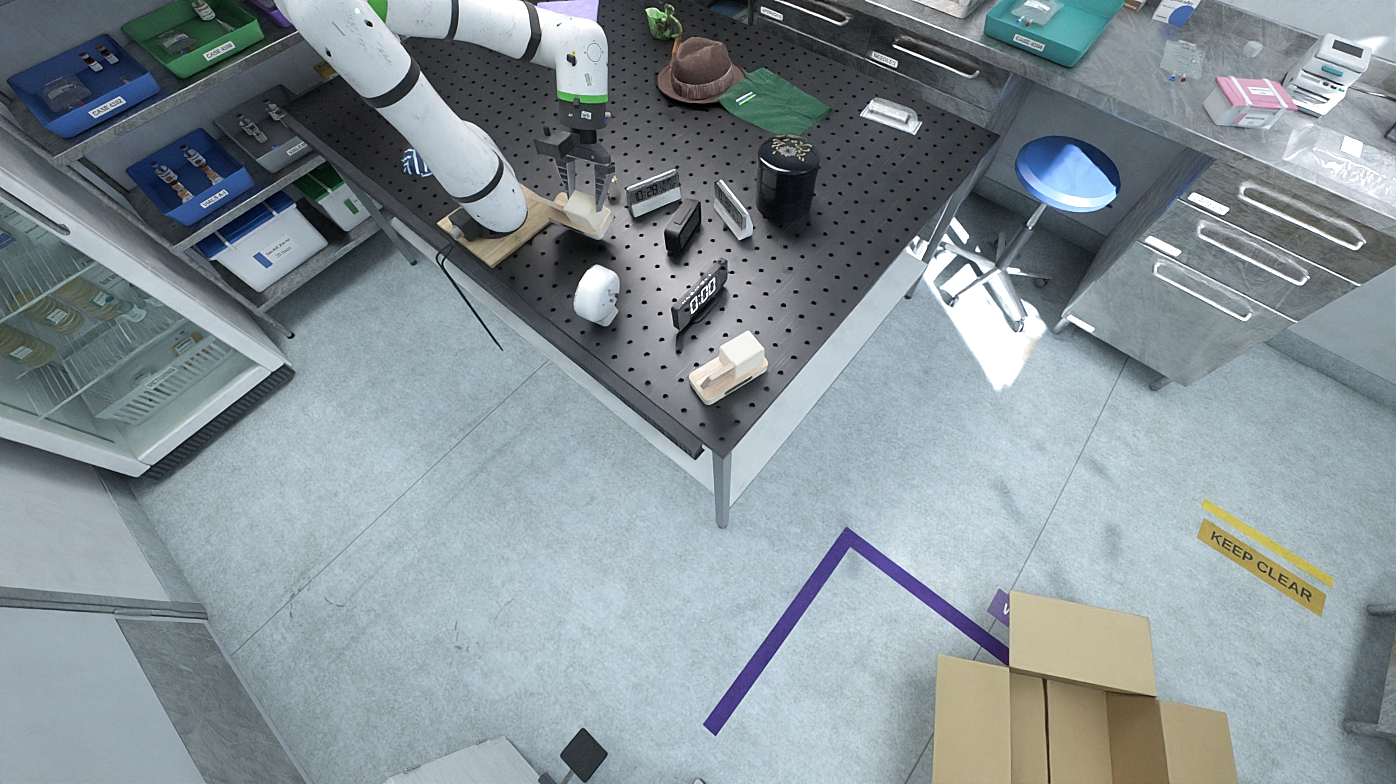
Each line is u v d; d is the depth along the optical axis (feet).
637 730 4.710
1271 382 6.289
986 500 5.661
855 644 5.023
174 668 4.334
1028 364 6.452
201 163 5.578
